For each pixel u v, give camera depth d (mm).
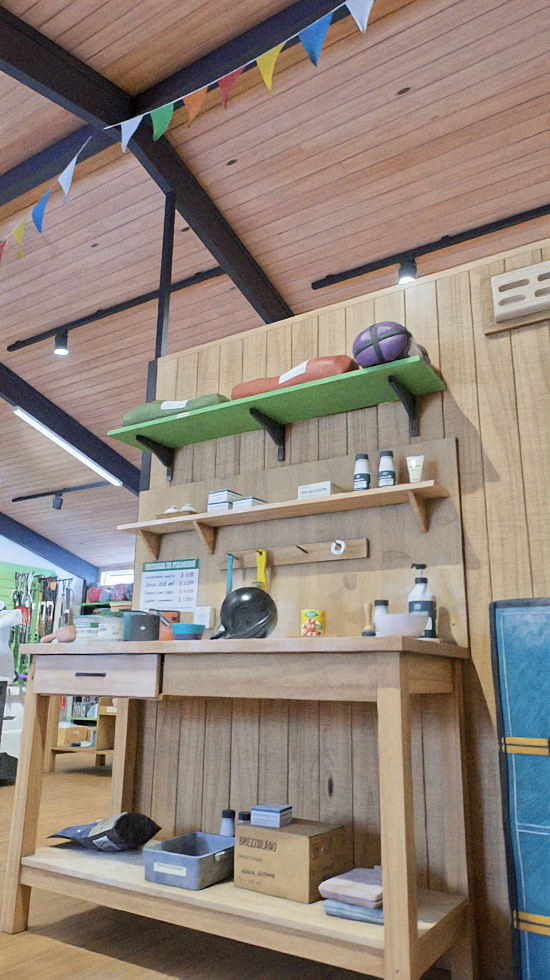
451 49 2828
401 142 3219
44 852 2212
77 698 8596
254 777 2343
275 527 2524
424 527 2186
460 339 2314
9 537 8049
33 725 2247
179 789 2496
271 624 2072
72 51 2865
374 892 1639
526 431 2118
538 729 1711
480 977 1835
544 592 1978
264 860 1842
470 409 2235
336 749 2207
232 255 3793
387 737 1601
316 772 2225
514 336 2213
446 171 3313
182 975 1818
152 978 1796
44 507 7668
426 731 2066
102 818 3827
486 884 1880
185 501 2795
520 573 2027
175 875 1872
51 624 8078
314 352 2636
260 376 2755
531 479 2075
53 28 2726
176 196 3419
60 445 5782
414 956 1485
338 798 2165
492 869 1881
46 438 6266
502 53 2812
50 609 8119
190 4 2690
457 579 2111
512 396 2169
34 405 5544
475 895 1889
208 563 2654
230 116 3238
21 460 6736
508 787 1721
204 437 2770
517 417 2146
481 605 2067
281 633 2404
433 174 3340
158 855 1911
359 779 2143
